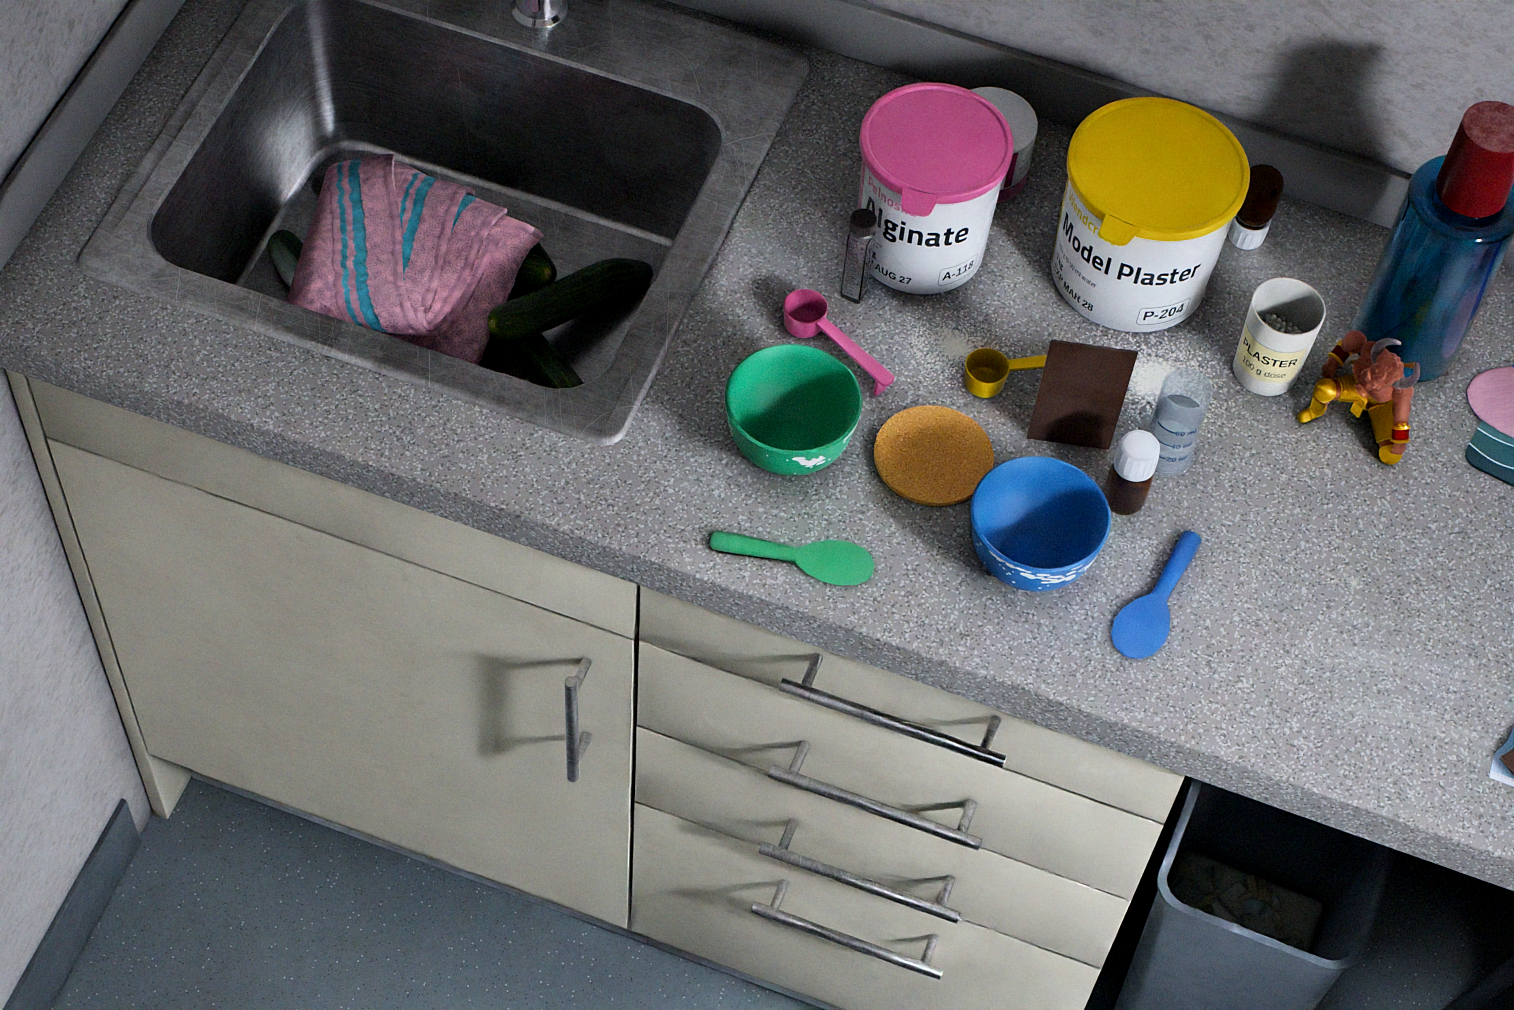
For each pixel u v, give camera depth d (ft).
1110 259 6.432
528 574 6.794
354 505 6.819
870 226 6.401
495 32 7.054
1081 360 6.179
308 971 8.994
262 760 8.480
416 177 7.205
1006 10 6.750
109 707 8.502
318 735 8.150
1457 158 6.002
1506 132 5.935
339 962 9.015
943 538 6.339
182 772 9.217
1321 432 6.541
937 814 7.093
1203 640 6.233
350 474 6.446
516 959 9.048
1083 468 6.456
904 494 6.373
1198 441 6.511
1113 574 6.311
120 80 6.866
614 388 6.500
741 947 8.345
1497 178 5.984
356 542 6.988
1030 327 6.658
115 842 8.940
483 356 7.243
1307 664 6.214
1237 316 6.705
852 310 6.658
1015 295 6.705
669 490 6.371
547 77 7.089
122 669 8.270
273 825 9.252
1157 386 6.585
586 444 6.426
